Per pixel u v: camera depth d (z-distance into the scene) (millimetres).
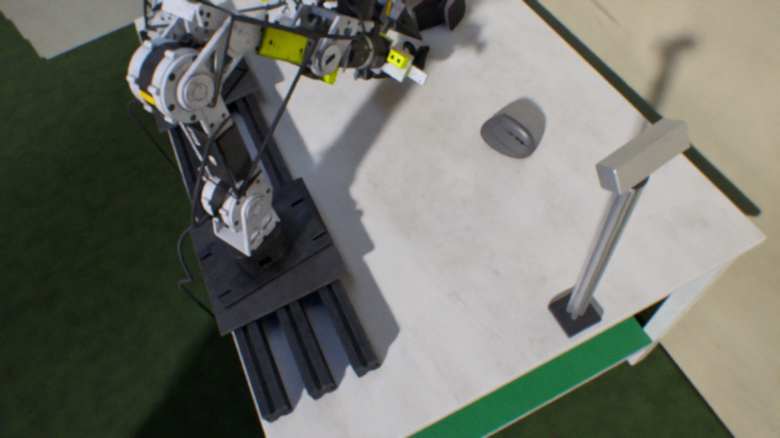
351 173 1043
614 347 1289
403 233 957
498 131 992
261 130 1080
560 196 952
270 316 909
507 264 899
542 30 1176
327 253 904
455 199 979
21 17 2392
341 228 981
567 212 934
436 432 1245
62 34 2531
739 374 1218
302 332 843
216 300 886
